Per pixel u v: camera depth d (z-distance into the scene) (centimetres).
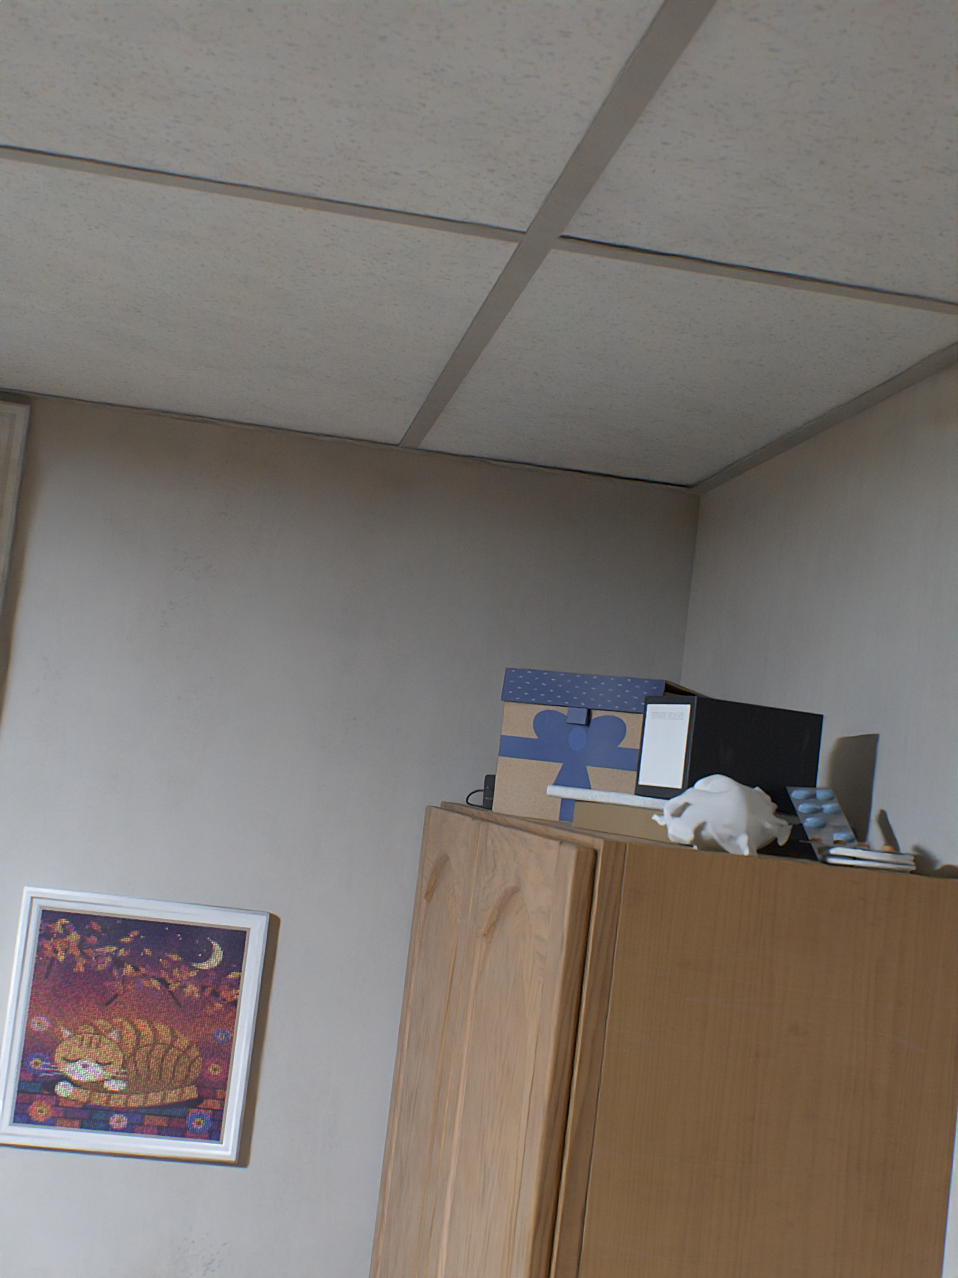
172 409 216.6
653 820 152.3
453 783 222.9
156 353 186.6
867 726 160.1
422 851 217.5
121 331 178.4
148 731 217.5
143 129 118.3
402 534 223.8
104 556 218.0
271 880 218.7
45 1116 211.7
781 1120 129.4
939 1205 130.8
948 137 103.2
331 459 223.0
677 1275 127.6
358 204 128.3
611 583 227.5
